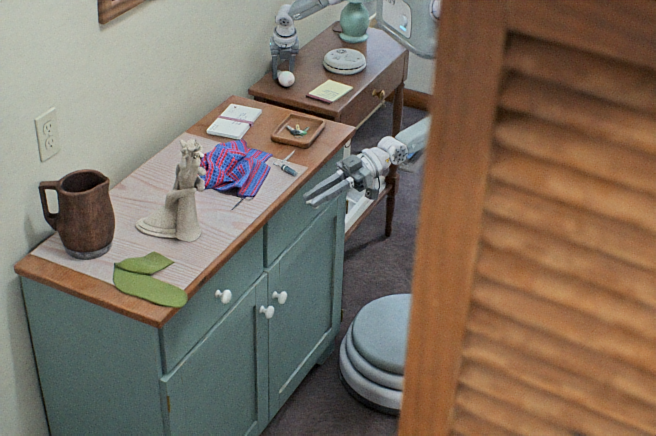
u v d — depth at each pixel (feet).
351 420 9.822
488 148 2.416
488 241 2.561
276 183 8.320
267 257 8.346
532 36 2.268
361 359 9.877
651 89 2.139
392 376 9.692
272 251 8.395
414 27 7.800
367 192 7.629
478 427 2.921
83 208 7.124
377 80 10.424
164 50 8.515
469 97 2.376
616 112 2.225
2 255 7.314
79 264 7.334
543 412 2.734
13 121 7.012
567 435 2.754
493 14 2.236
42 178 7.498
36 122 7.226
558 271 2.531
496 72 2.303
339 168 7.497
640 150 2.252
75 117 7.658
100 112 7.936
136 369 7.331
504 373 2.793
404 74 11.128
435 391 2.913
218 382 8.164
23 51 6.895
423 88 15.000
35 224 7.575
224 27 9.316
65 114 7.534
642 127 2.195
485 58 2.302
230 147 8.637
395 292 11.509
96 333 7.333
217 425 8.386
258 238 8.072
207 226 7.783
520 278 2.566
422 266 2.711
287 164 8.573
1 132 6.928
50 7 7.019
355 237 12.381
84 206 7.119
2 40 6.668
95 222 7.206
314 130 9.053
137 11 7.994
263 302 8.473
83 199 7.087
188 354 7.520
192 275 7.269
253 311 8.398
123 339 7.218
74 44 7.389
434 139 2.490
